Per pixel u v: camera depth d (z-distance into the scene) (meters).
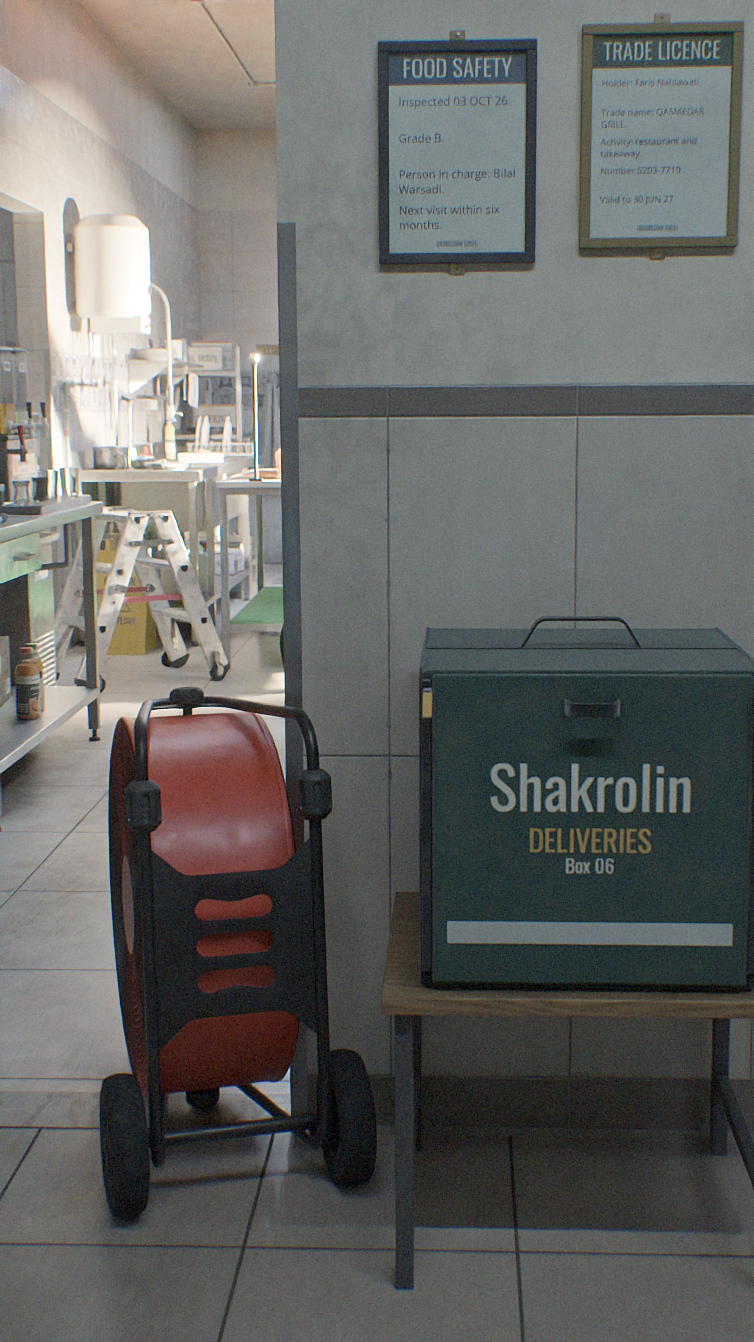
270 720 6.604
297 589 2.712
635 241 2.591
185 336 12.199
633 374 2.637
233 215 12.823
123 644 8.381
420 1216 2.554
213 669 7.551
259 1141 2.817
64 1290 2.349
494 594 2.701
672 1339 2.218
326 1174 2.694
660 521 2.671
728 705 2.200
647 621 2.696
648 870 2.239
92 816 5.065
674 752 2.213
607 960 2.261
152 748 2.736
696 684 2.198
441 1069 2.829
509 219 2.602
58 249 8.385
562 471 2.665
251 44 9.796
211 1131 2.593
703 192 2.583
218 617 9.869
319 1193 2.630
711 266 2.606
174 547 7.411
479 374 2.648
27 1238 2.496
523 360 2.641
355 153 2.604
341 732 2.747
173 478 8.510
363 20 2.573
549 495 2.672
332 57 2.583
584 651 2.390
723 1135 2.749
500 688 2.210
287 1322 2.262
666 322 2.623
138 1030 3.080
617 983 2.266
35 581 6.323
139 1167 2.472
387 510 2.687
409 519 2.688
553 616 2.435
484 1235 2.495
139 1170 2.472
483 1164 2.727
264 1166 2.724
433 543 2.692
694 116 2.566
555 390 2.646
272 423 13.033
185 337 12.199
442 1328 2.246
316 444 2.676
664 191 2.585
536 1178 2.677
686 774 2.217
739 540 2.670
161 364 10.107
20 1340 2.225
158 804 2.501
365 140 2.600
